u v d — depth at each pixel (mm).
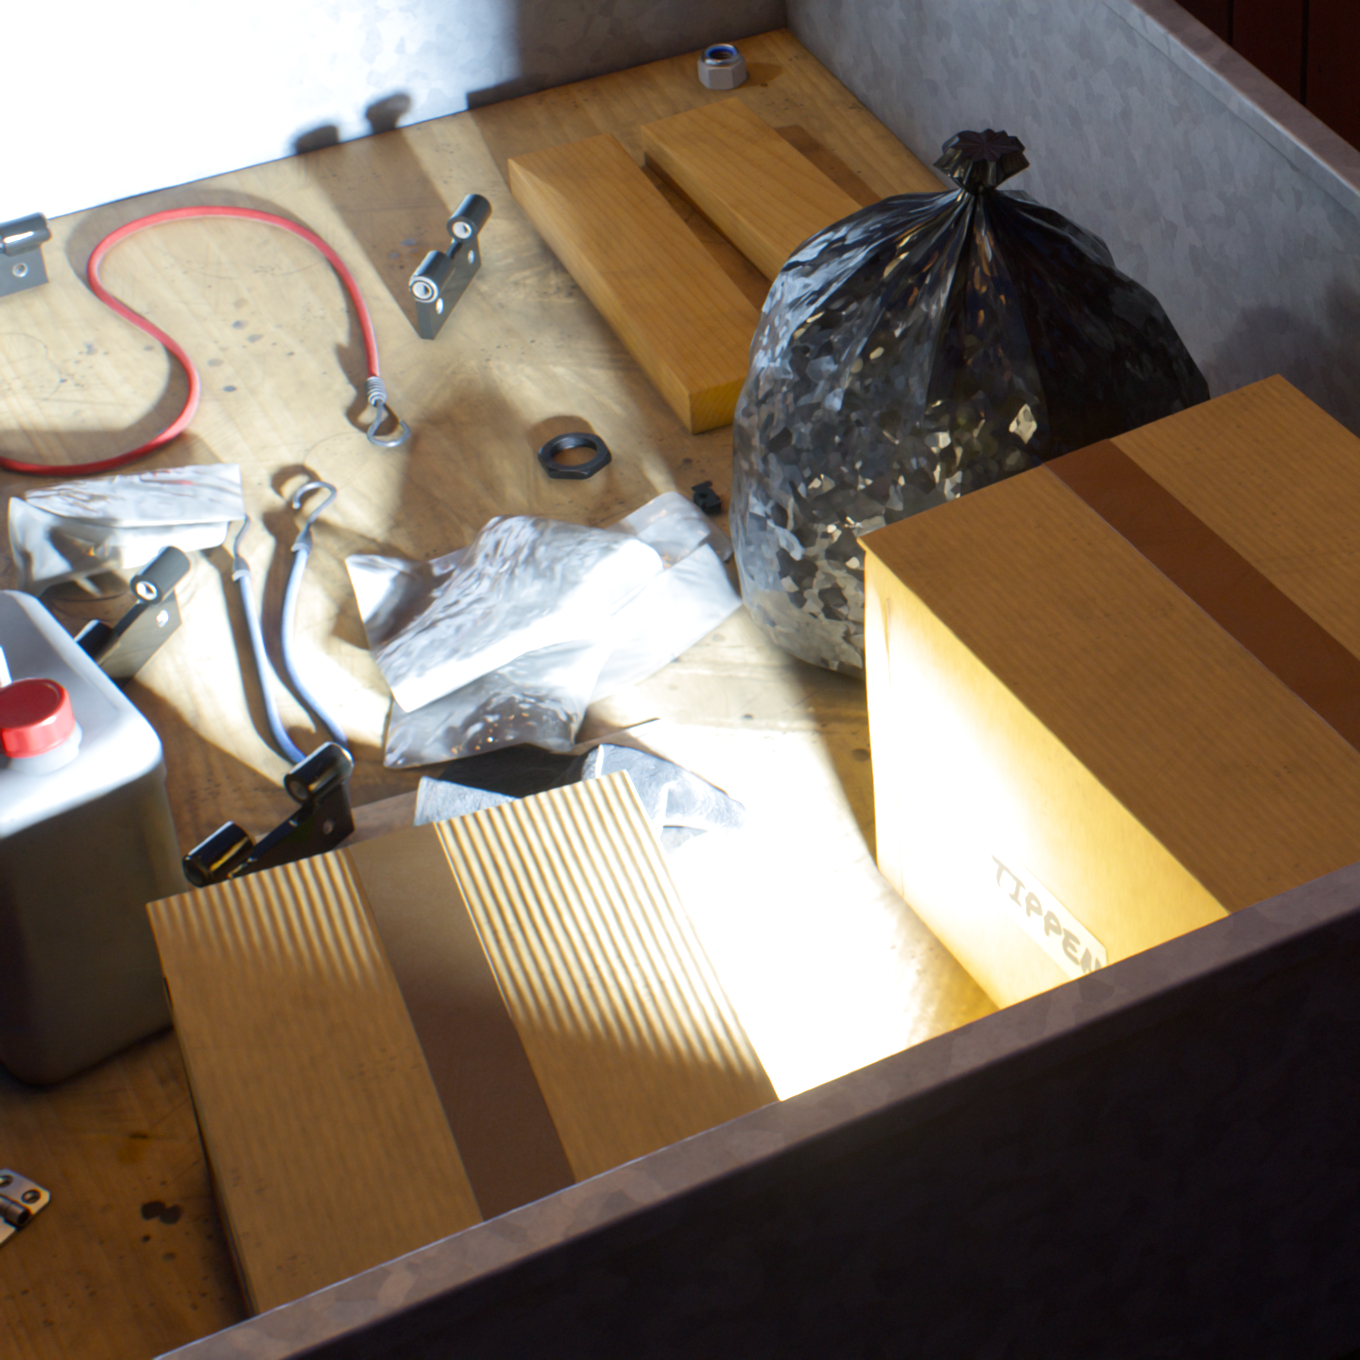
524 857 1767
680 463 2398
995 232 2089
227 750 2134
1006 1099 1517
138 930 1881
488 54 2799
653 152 2715
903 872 2013
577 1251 1403
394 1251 1546
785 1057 1920
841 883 2040
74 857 1827
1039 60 2491
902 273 2091
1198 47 2258
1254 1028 1588
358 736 2147
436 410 2449
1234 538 1907
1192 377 2184
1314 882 1582
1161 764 1744
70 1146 1857
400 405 2454
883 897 2030
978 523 1915
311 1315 1363
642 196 2629
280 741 2131
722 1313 1488
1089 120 2444
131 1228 1810
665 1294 1461
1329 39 2747
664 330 2472
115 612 2249
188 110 2680
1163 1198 1618
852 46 2816
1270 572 1881
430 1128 1608
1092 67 2414
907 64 2721
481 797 2033
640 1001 1681
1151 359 2140
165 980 1724
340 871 1756
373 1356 1370
